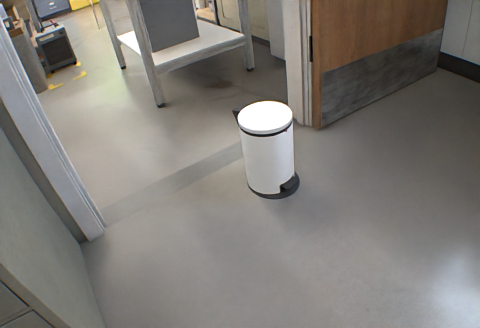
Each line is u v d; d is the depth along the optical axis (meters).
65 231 0.929
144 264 0.952
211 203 1.120
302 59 1.226
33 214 0.690
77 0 4.883
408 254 0.858
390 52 1.353
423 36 1.431
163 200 1.160
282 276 0.869
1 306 0.442
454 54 1.594
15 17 2.375
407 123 1.335
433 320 0.700
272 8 1.756
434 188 1.031
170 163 1.324
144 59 1.527
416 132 1.279
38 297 0.482
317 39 1.110
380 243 0.903
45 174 0.847
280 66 1.928
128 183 1.258
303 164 1.217
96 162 1.399
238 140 1.388
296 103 1.402
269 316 0.783
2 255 0.429
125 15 3.789
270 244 0.958
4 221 0.500
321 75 1.201
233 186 1.173
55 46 2.412
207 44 1.717
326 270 0.863
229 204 1.106
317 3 1.027
